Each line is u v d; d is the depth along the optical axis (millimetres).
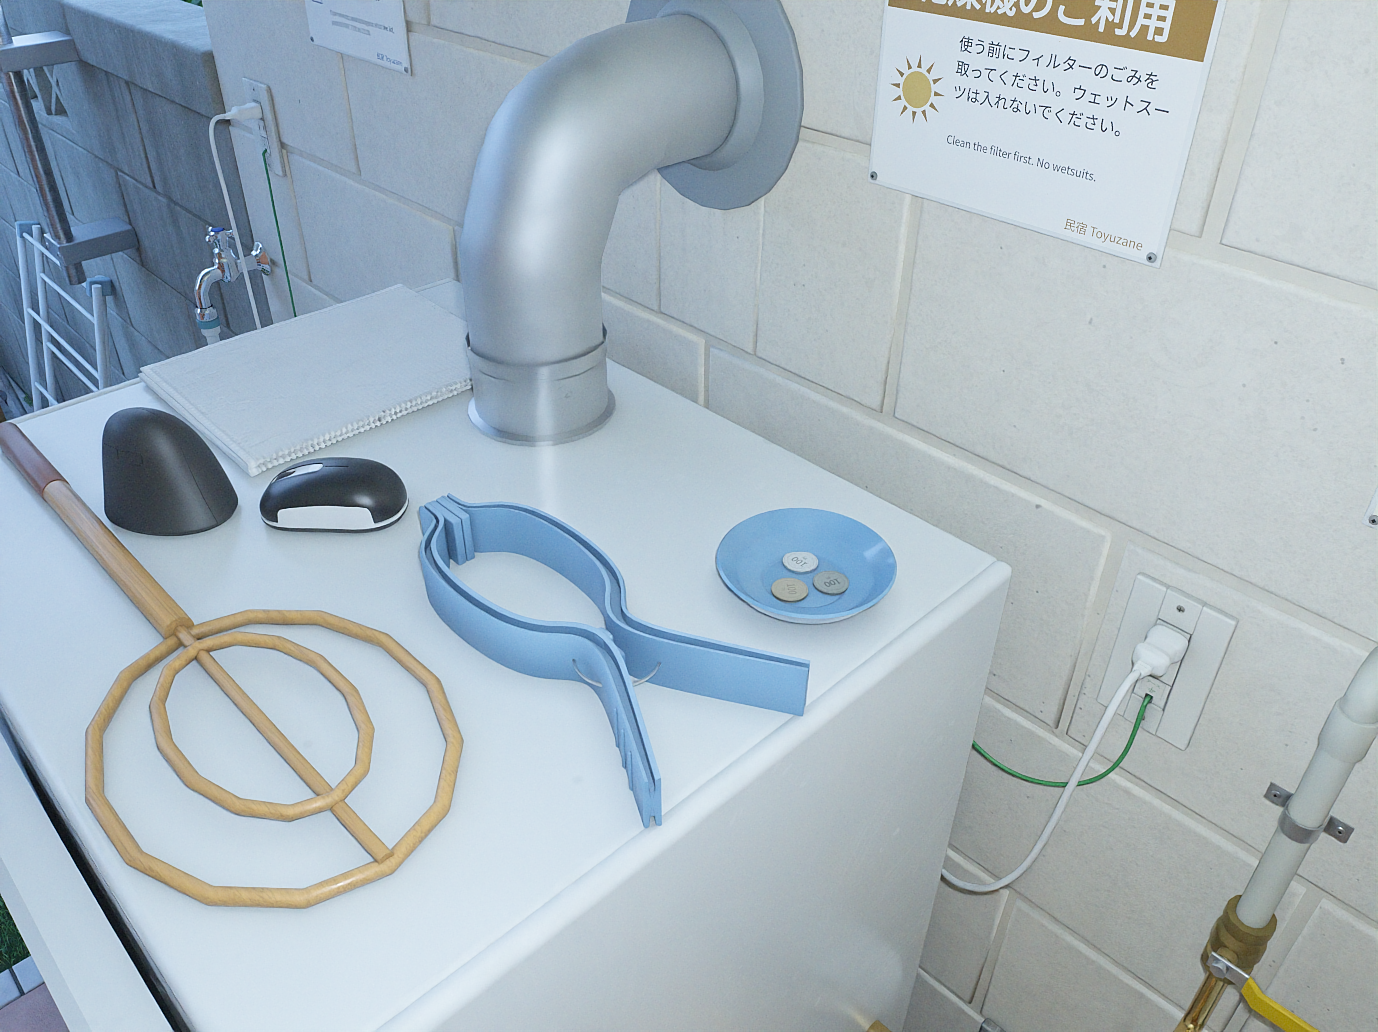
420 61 1097
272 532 704
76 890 539
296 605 644
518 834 509
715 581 669
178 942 457
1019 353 721
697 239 904
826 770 608
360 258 1376
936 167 704
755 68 769
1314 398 591
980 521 803
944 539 709
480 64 1025
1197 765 747
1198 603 689
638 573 675
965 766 791
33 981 1906
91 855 500
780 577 665
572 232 726
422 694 584
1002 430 756
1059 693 814
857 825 682
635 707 533
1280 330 590
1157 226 613
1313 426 597
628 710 541
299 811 499
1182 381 644
